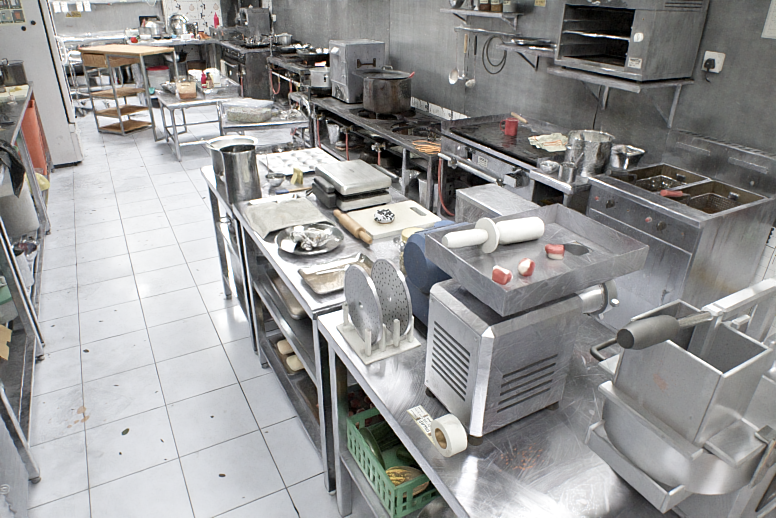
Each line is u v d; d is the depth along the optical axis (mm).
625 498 950
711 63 2488
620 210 2427
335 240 1877
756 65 2366
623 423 769
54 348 2668
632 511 926
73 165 5285
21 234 3520
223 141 2708
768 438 679
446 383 1081
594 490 966
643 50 2419
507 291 851
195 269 3419
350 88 5036
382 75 4672
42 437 2143
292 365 2301
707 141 2496
